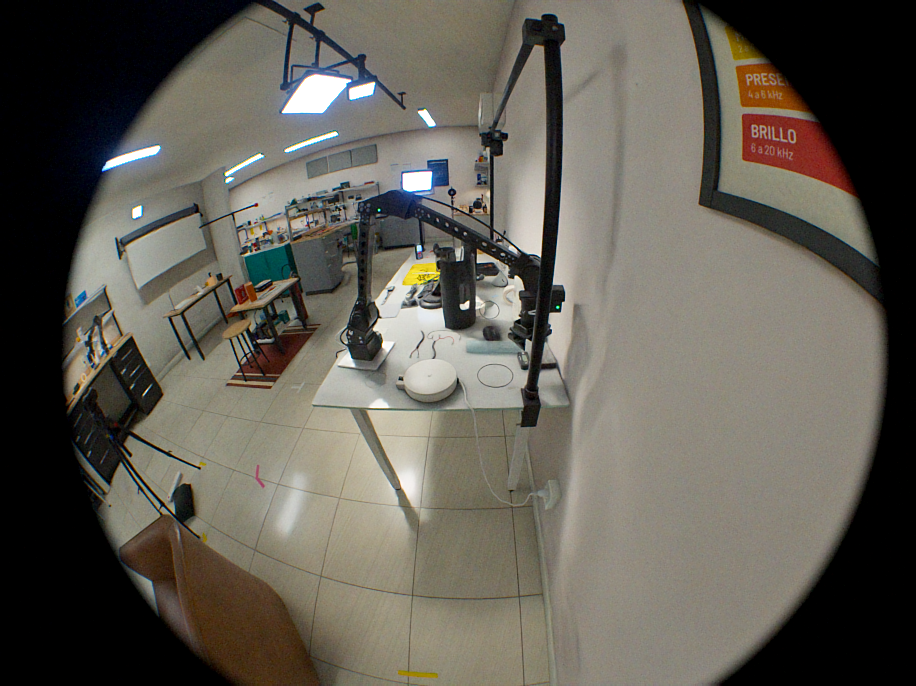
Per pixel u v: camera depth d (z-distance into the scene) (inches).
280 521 37.84
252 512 37.52
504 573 34.27
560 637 19.86
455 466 53.08
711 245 8.10
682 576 7.39
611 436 18.91
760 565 3.19
